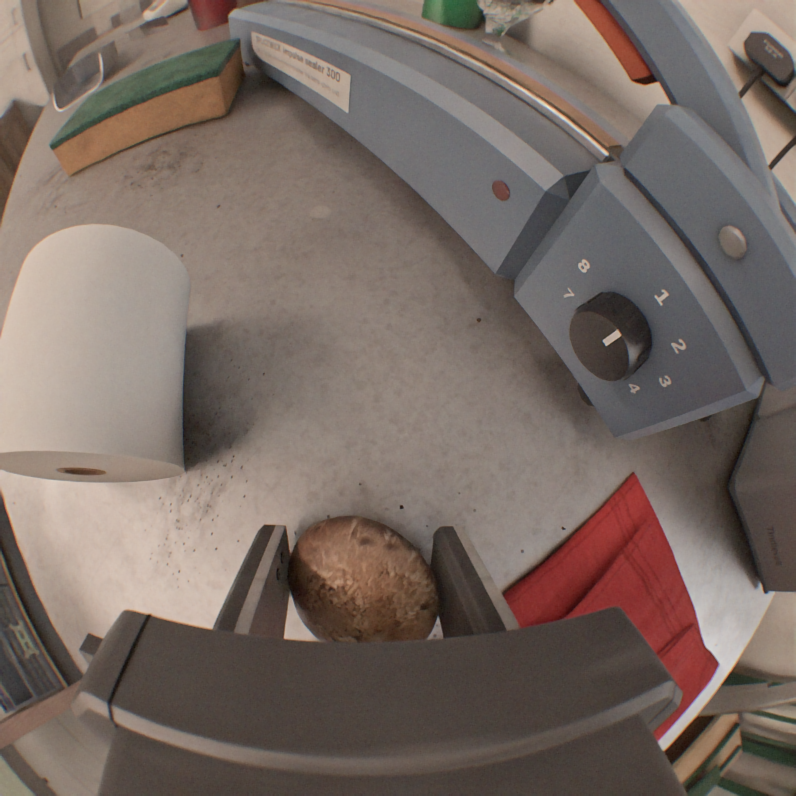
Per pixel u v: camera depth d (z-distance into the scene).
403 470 0.135
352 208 0.159
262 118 0.172
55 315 0.058
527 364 0.151
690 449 0.156
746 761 0.300
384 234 0.157
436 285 0.154
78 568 0.105
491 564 0.132
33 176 0.145
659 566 0.133
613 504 0.141
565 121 0.095
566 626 0.053
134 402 0.075
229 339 0.138
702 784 0.280
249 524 0.124
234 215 0.151
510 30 0.276
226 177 0.157
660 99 0.214
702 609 0.137
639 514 0.141
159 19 0.222
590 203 0.084
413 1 0.295
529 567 0.133
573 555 0.133
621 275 0.091
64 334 0.059
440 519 0.133
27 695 0.411
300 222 0.154
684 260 0.071
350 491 0.131
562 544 0.136
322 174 0.163
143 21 0.300
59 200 0.143
